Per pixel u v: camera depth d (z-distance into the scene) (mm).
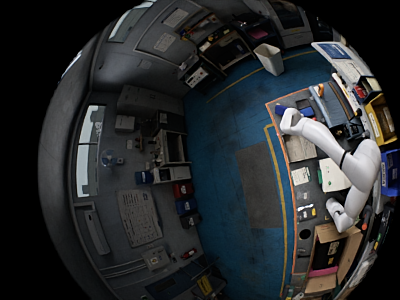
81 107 792
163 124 2226
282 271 1303
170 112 2439
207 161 2335
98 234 868
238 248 1948
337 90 304
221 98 2000
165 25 556
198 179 2551
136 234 1577
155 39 801
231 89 1834
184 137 2828
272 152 1504
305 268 510
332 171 388
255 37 818
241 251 1903
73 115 583
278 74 1200
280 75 1212
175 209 2478
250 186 1758
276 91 1326
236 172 1915
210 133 2238
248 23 536
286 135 671
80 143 935
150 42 819
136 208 1760
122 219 1458
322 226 477
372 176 54
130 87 1559
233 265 2044
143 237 1667
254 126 1645
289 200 1366
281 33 569
